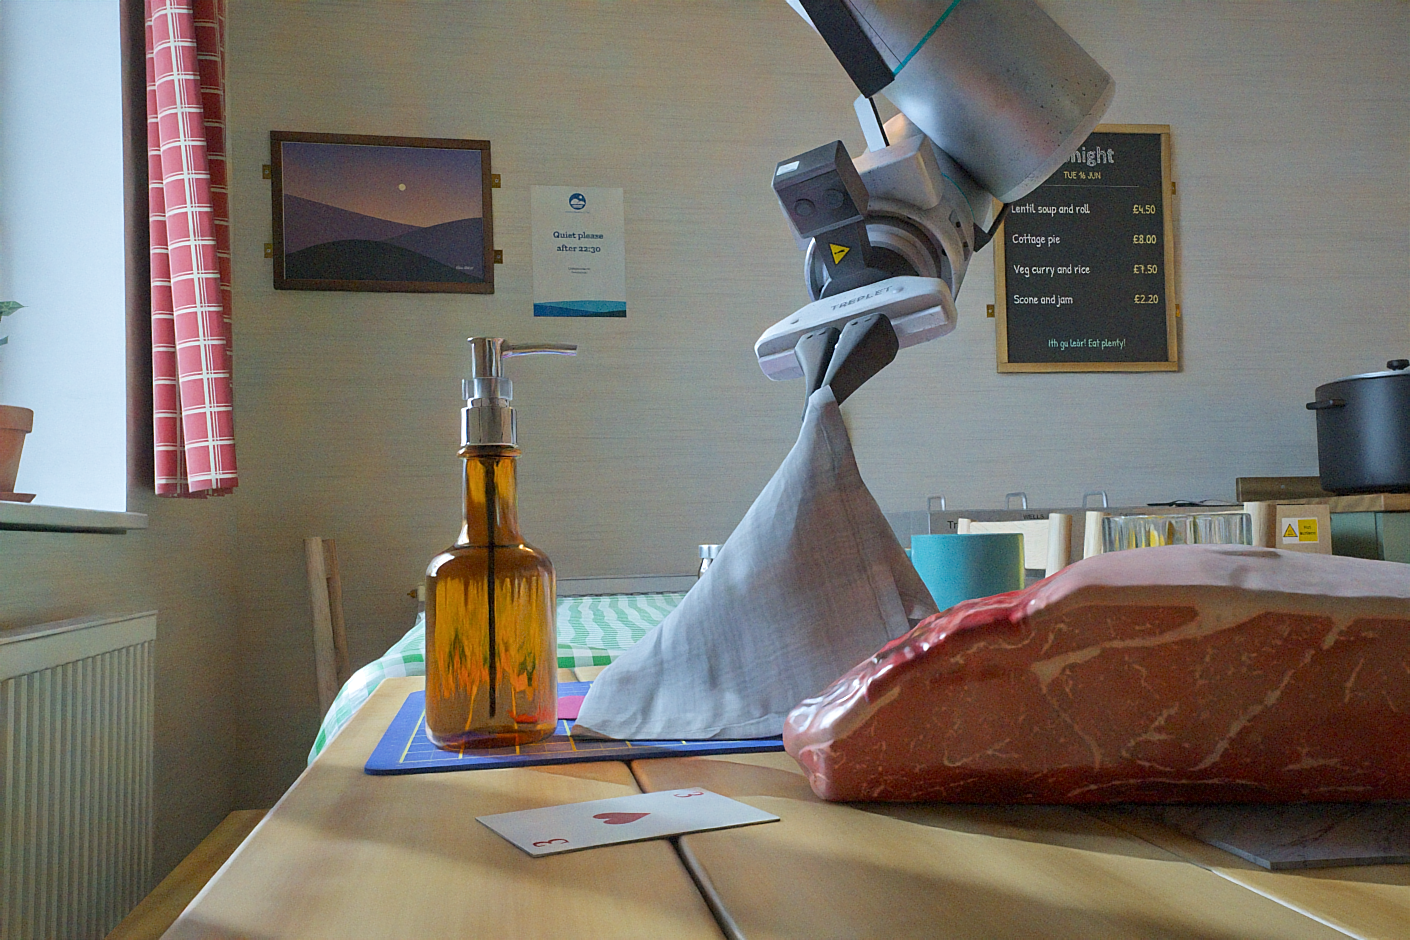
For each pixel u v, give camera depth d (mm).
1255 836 392
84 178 1924
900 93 806
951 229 772
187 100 1915
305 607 2711
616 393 2852
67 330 1908
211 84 1968
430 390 2781
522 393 2815
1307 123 3188
